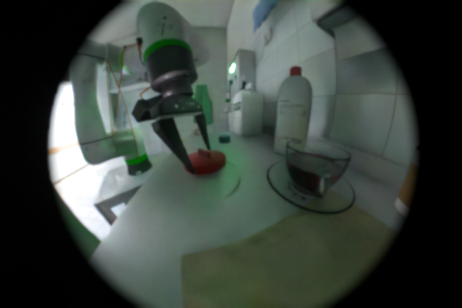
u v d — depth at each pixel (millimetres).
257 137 501
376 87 102
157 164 547
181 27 114
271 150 314
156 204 111
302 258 53
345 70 157
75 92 123
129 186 329
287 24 267
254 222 95
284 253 61
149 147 1689
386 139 102
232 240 77
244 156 272
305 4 154
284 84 217
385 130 103
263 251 65
